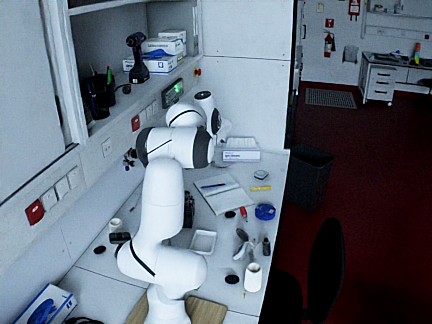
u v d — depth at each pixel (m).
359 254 2.360
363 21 5.218
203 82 2.065
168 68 1.570
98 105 1.143
